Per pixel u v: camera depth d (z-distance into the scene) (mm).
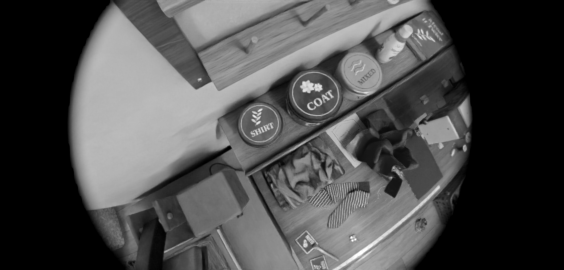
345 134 707
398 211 638
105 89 159
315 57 371
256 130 324
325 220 638
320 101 327
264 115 330
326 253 600
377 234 621
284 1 188
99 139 218
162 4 81
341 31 322
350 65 357
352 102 391
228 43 177
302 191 550
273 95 396
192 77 200
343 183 665
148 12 109
